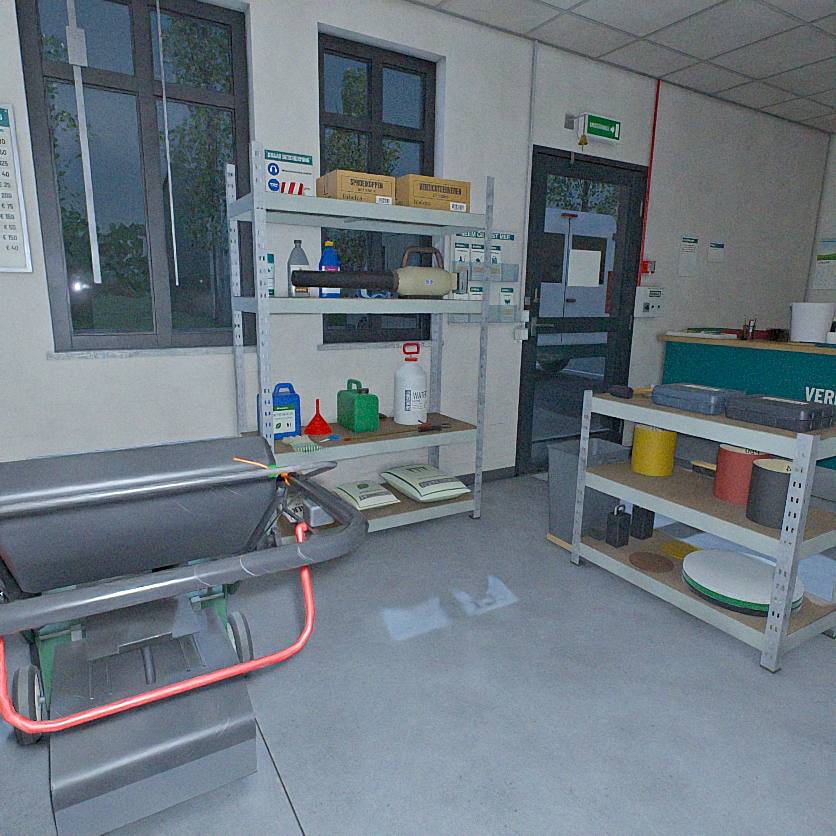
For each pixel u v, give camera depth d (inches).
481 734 63.44
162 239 104.21
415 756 60.26
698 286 179.25
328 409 123.03
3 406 93.53
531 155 136.48
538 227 142.68
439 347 133.28
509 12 118.91
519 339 143.87
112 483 34.01
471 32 123.38
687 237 171.94
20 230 90.10
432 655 77.23
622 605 90.63
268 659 31.88
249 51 103.60
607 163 150.14
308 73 107.91
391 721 65.15
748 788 57.00
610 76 145.27
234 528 43.15
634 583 93.07
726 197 177.98
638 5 114.73
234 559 24.06
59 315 98.39
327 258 110.33
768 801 55.55
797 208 198.88
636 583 92.72
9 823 51.94
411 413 122.24
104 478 33.91
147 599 22.24
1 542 32.01
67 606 20.83
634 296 165.05
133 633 55.80
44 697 62.03
